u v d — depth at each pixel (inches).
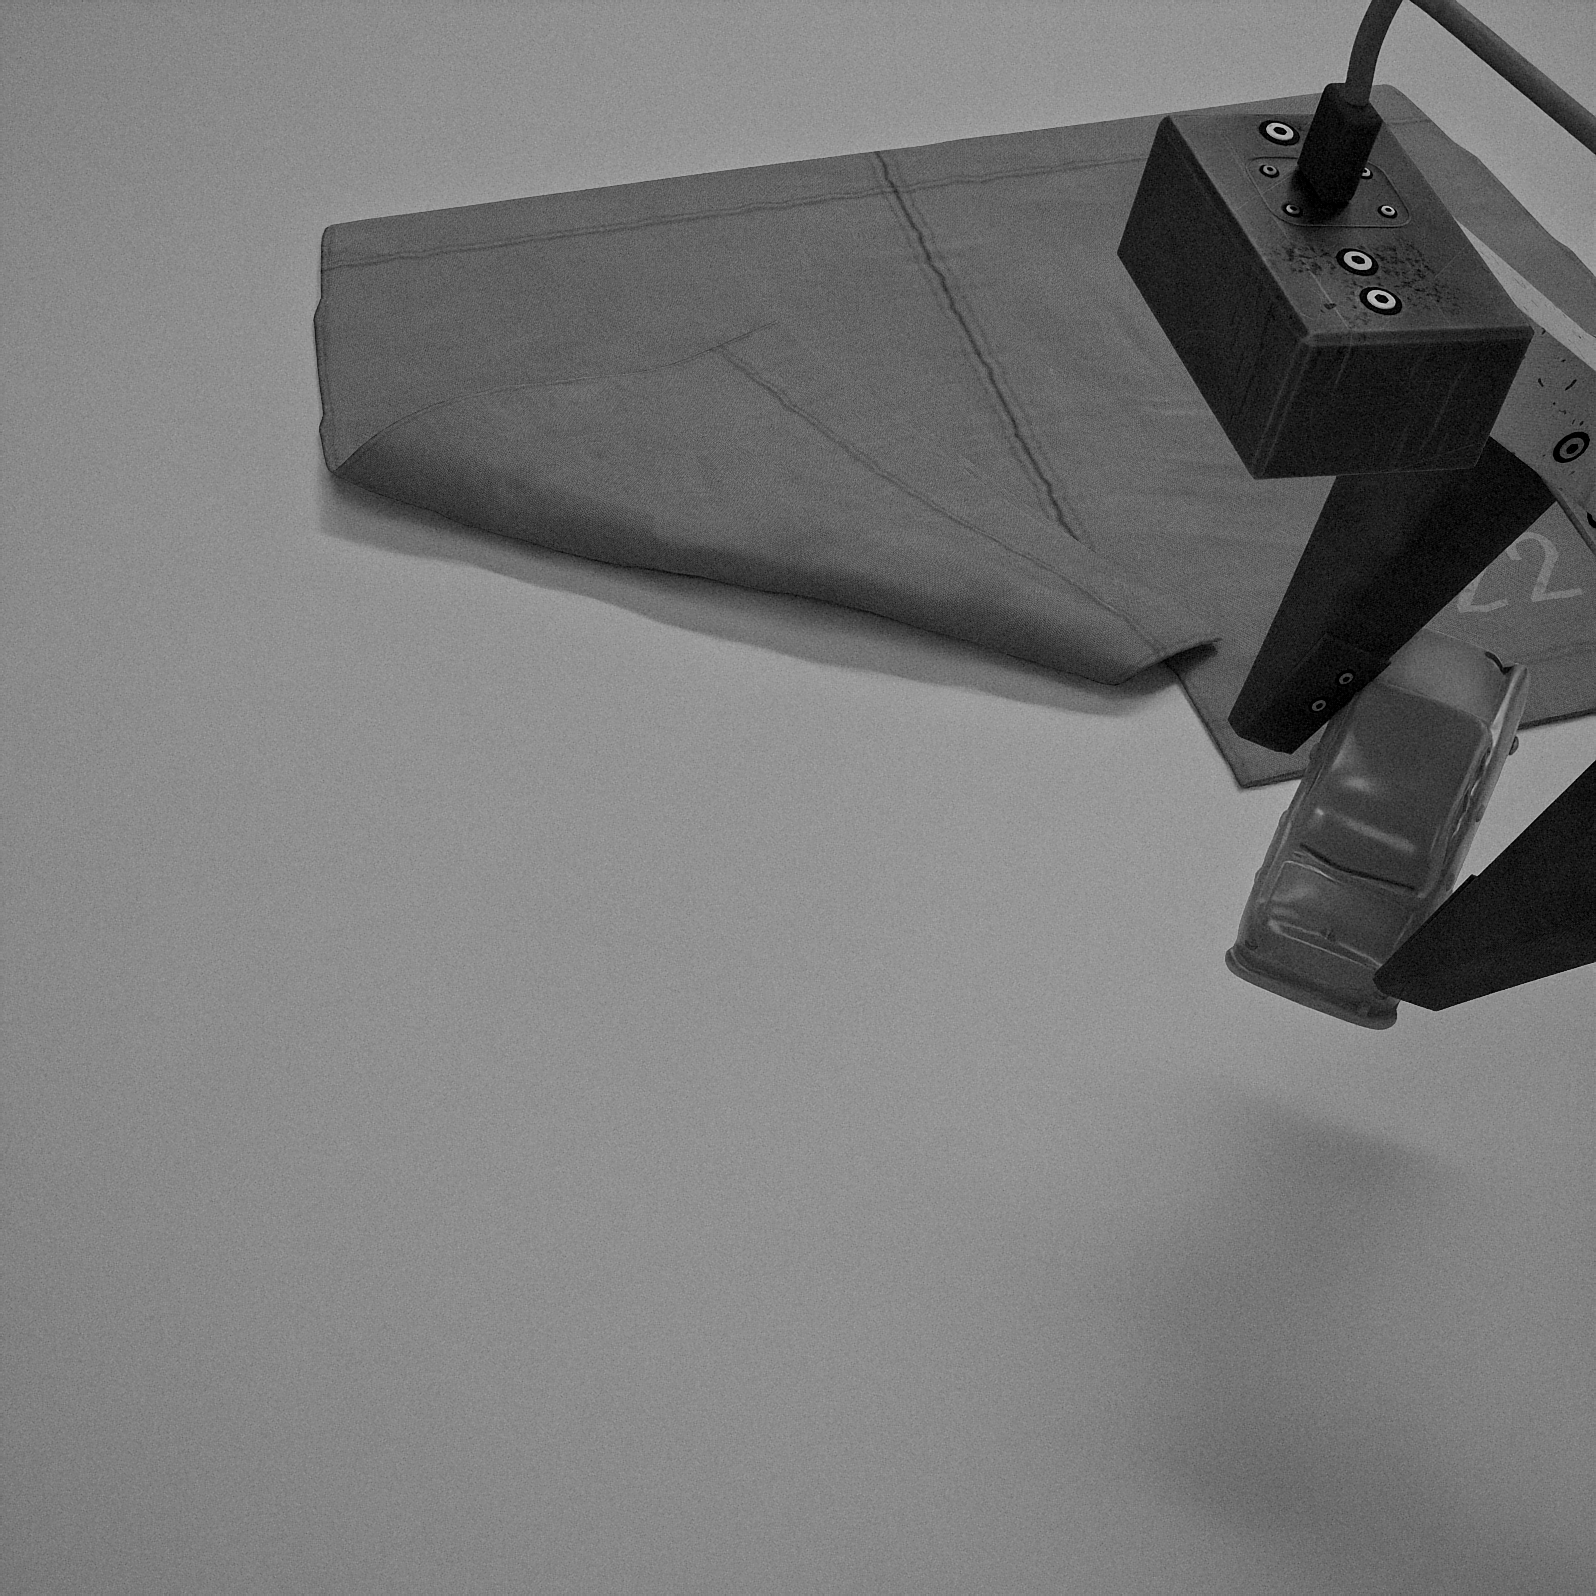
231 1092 31.46
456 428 37.30
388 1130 31.13
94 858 33.71
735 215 41.94
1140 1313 29.66
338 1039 31.95
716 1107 31.37
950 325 40.27
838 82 44.40
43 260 41.28
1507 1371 29.23
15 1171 30.74
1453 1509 28.19
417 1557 27.77
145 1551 27.79
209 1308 29.62
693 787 34.53
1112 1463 28.50
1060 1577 27.68
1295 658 29.06
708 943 32.91
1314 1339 29.47
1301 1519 28.11
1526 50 45.11
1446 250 23.35
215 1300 29.69
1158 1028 32.14
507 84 44.30
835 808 34.31
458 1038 31.97
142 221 41.92
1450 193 42.42
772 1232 30.29
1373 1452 28.60
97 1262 29.98
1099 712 35.41
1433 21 45.64
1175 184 23.75
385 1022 32.12
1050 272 41.09
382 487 37.32
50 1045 31.87
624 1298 29.74
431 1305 29.66
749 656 36.02
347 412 38.93
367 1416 28.79
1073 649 35.35
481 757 34.83
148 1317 29.54
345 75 44.43
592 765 34.75
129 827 34.03
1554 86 21.61
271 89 44.17
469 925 33.07
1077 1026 32.15
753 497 36.99
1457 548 28.61
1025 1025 32.15
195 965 32.64
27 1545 27.83
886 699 35.53
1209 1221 30.42
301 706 35.38
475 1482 28.31
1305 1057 31.88
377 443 37.21
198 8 45.64
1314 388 22.59
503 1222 30.35
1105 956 32.82
